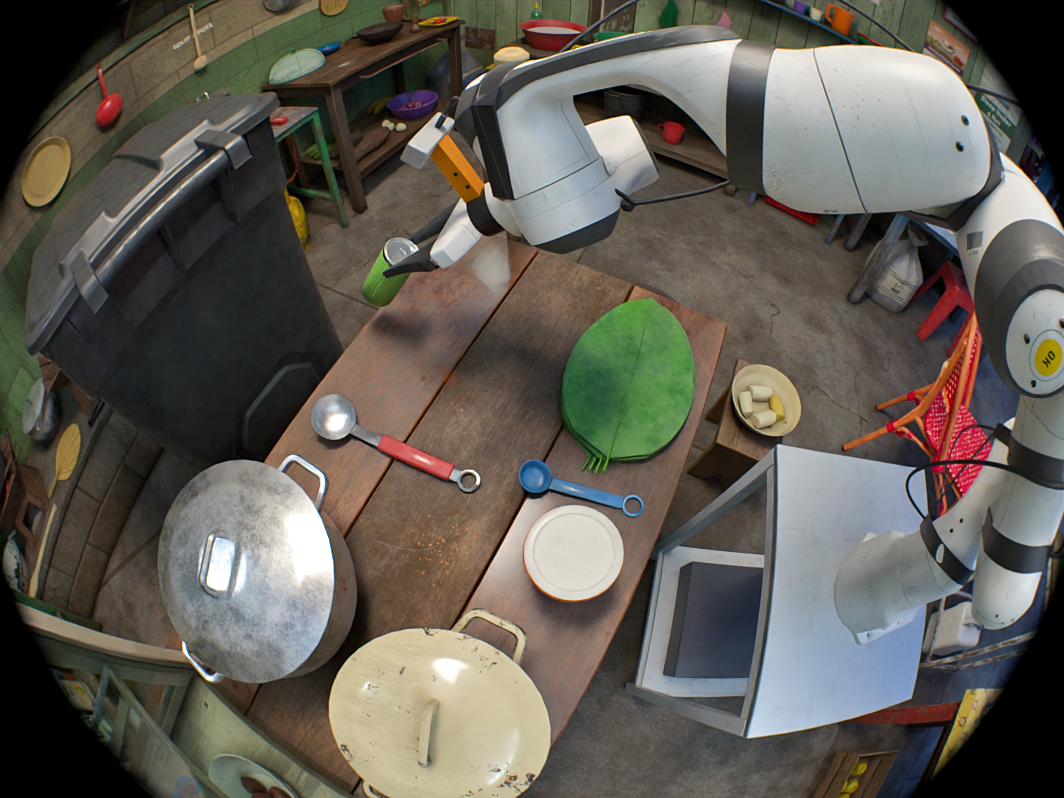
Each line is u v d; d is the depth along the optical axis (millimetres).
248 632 329
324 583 376
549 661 479
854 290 1892
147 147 488
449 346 709
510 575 536
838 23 1310
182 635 319
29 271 757
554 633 498
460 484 587
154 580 1156
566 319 742
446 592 521
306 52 1633
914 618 463
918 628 451
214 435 814
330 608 367
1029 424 165
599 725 1058
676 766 959
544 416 651
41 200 684
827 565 536
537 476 600
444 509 577
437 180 2312
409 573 531
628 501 588
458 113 328
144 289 522
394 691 336
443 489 591
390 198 2231
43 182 655
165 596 338
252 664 317
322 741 393
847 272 2086
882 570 430
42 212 723
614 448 610
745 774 904
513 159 336
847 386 1690
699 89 211
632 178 387
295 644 338
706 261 2031
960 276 1574
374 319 735
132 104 948
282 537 387
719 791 879
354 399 657
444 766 296
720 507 838
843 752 825
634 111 2289
